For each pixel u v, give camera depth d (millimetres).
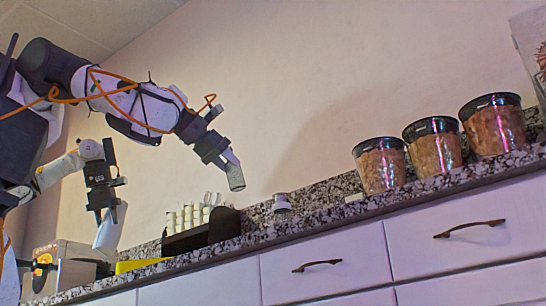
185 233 1903
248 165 2091
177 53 2679
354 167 1757
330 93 1926
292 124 2003
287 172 1945
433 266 844
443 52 1670
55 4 2712
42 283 1860
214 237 1837
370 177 1458
